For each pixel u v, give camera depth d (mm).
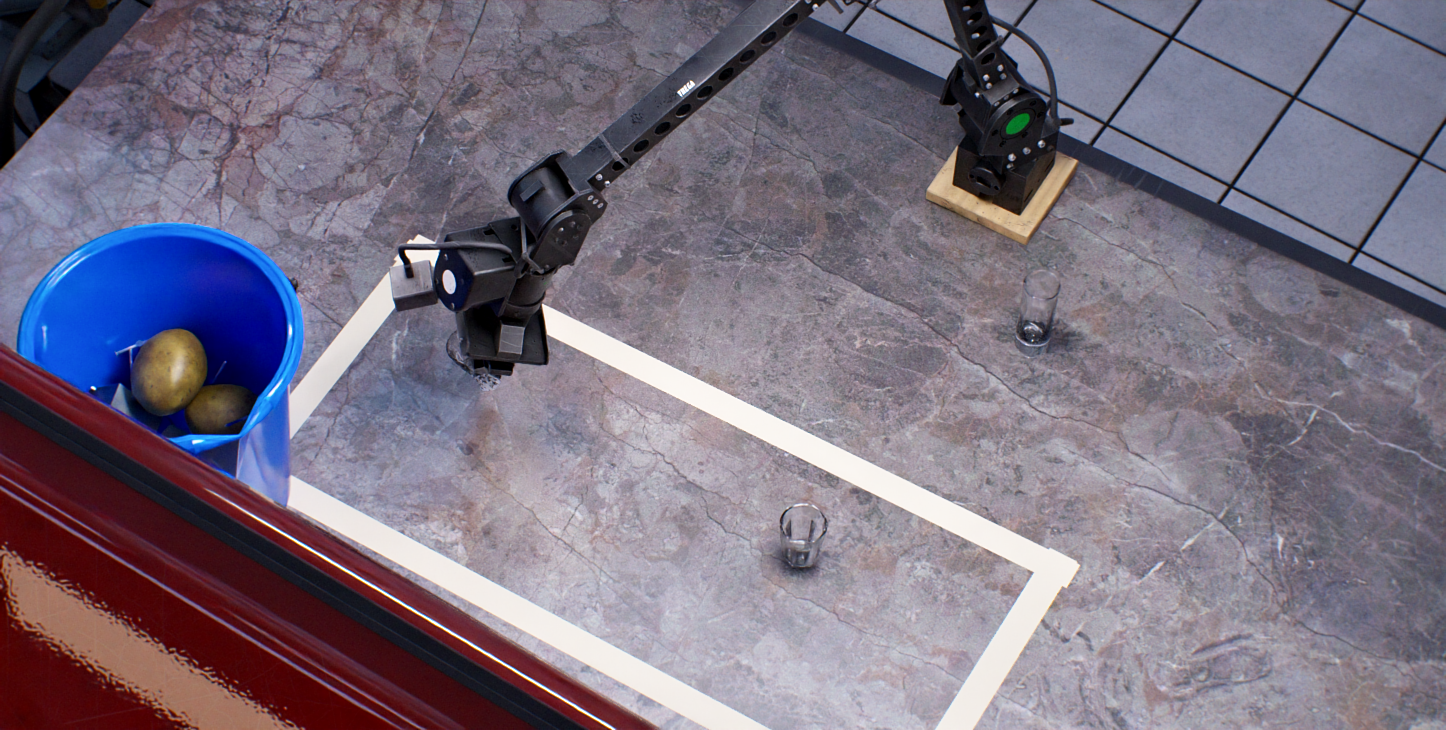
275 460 3375
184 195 3724
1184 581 3468
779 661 3397
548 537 3476
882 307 3663
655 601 3435
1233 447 3569
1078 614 3441
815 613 3432
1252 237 3739
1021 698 3381
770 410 3578
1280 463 3558
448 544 3467
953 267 3698
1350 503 3531
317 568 2179
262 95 3812
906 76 3862
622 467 3530
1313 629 3439
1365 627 3442
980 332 3647
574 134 3793
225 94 3811
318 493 3499
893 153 3791
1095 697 3384
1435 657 3424
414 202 3729
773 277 3683
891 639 3417
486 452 3536
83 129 3775
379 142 3777
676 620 3422
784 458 3543
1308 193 4758
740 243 3709
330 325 3626
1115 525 3506
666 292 3666
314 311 3637
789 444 3553
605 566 3457
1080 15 4942
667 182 3756
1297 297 3688
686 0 3916
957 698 3378
